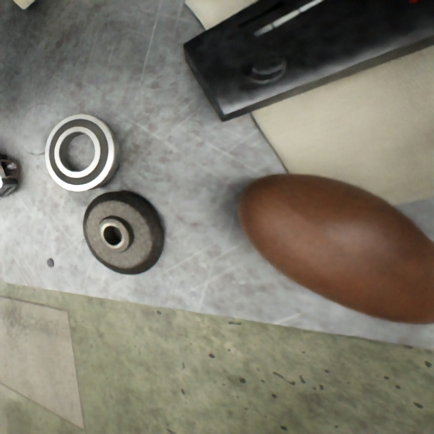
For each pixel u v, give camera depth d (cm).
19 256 27.9
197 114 17.9
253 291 14.7
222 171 16.4
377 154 12.2
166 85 19.6
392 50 10.8
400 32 10.7
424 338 10.8
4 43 35.6
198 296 16.4
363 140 12.6
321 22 12.4
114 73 22.9
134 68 21.6
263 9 14.0
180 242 17.5
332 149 13.2
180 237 17.6
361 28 11.5
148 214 18.0
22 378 125.2
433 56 11.6
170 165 18.6
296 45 12.9
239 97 14.2
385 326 11.5
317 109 13.8
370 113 12.6
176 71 19.2
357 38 11.5
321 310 12.8
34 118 29.3
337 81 13.5
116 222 18.2
